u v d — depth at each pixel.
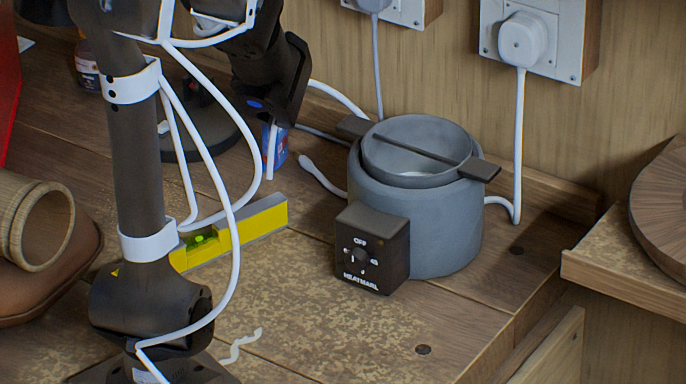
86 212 2.114
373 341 1.916
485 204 2.111
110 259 2.040
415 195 1.929
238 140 2.221
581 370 2.226
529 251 2.037
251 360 1.895
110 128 1.651
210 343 1.919
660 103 1.952
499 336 1.925
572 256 1.767
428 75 2.122
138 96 1.622
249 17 1.775
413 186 1.939
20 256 1.906
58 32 2.431
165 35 1.592
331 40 2.182
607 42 1.951
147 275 1.735
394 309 1.959
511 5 1.937
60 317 1.958
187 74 2.220
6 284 1.919
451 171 1.941
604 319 2.160
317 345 1.913
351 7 2.072
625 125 1.994
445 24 2.067
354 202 1.967
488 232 2.067
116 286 1.759
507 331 1.940
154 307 1.746
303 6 2.179
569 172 2.075
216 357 1.900
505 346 1.949
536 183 2.083
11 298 1.914
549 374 2.047
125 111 1.628
